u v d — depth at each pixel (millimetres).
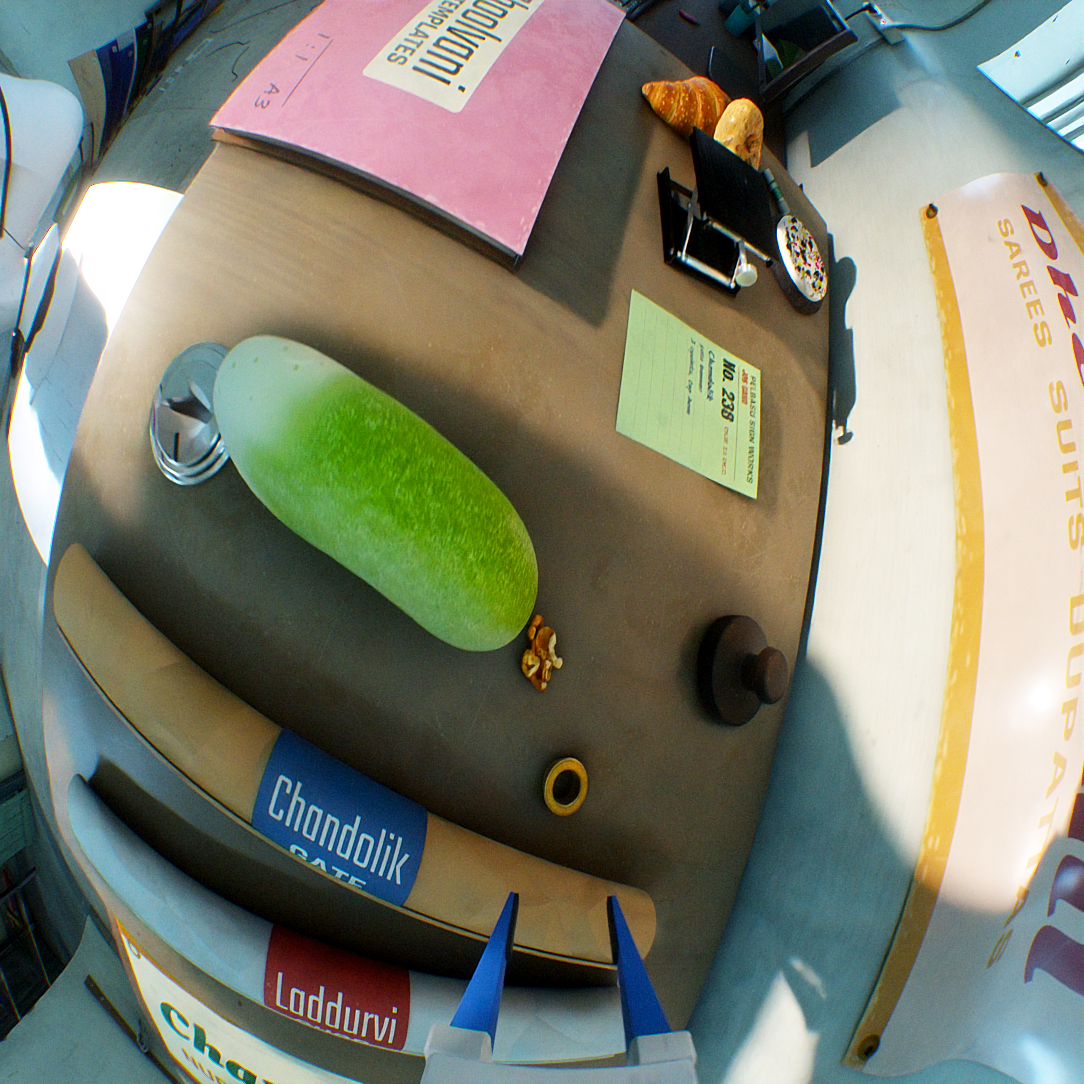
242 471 179
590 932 231
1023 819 112
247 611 214
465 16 272
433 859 204
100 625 139
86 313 242
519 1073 72
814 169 578
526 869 232
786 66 426
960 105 165
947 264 288
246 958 156
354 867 185
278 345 179
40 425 202
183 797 185
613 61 356
